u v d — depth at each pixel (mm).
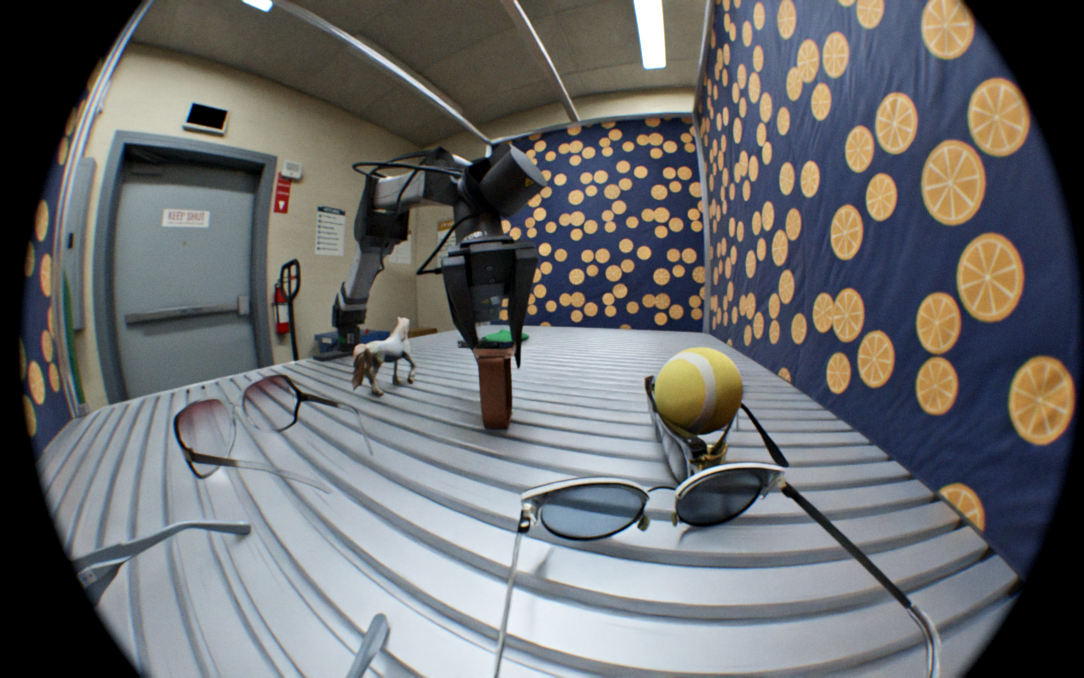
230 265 1150
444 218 2580
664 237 989
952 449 58
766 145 353
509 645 70
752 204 477
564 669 60
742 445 203
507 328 1149
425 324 2863
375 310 2360
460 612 77
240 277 1241
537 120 2074
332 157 1637
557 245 1142
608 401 326
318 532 100
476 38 1164
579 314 1155
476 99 1869
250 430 181
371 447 201
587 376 436
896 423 122
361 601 70
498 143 1154
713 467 117
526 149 1116
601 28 1103
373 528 115
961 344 62
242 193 1113
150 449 82
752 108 362
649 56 1263
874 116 101
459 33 1093
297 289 1105
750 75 319
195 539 51
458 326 294
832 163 191
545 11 974
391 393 346
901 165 93
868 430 158
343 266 1977
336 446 205
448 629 68
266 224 1258
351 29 798
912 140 71
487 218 273
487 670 53
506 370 301
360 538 105
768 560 90
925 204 80
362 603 69
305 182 1478
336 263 1906
